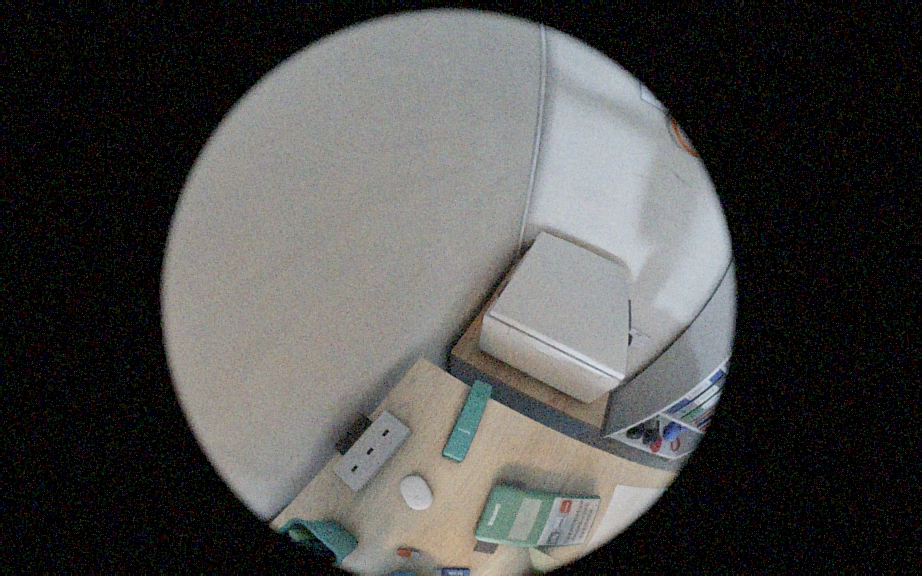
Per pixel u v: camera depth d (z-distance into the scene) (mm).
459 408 339
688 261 424
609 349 373
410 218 258
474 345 583
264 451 160
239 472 116
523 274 527
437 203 290
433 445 295
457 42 140
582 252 607
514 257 865
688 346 470
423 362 398
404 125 176
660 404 509
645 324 676
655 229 472
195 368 81
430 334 461
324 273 185
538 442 290
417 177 233
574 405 451
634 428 700
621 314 435
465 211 367
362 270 227
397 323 333
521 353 474
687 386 388
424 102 176
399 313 327
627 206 503
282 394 178
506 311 447
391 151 183
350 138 140
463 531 194
